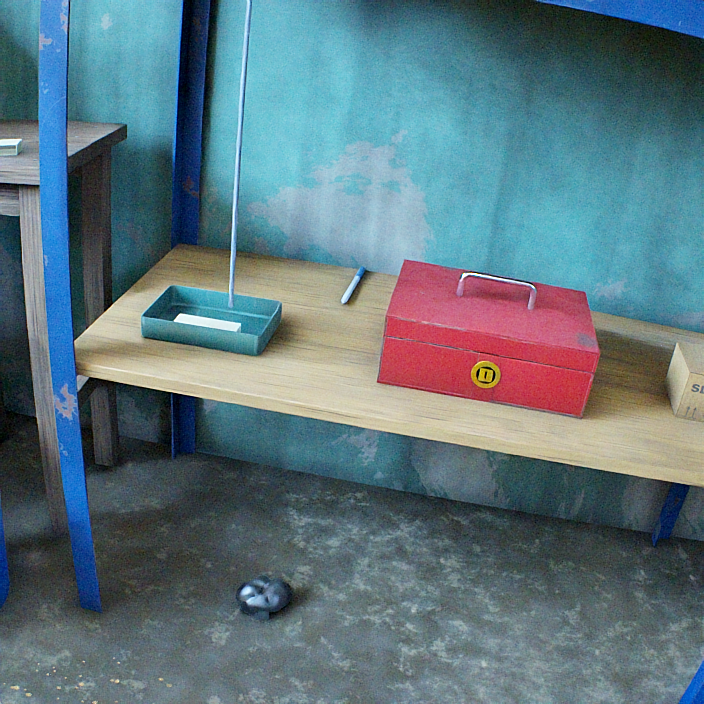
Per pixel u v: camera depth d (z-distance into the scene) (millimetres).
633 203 1150
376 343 1053
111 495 1382
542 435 898
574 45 1052
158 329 993
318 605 1211
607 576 1320
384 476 1476
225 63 1158
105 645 1088
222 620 1161
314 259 1293
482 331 907
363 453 1459
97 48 1174
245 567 1267
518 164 1157
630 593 1286
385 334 931
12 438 1492
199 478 1454
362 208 1237
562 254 1213
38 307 1071
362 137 1181
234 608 1186
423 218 1227
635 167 1122
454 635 1180
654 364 1091
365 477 1484
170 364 953
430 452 1433
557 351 901
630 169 1126
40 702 980
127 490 1400
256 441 1489
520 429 904
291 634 1153
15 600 1134
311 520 1385
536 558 1350
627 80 1061
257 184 1247
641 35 1023
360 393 938
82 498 1030
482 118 1133
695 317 1217
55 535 1273
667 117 1075
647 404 987
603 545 1393
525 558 1347
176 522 1342
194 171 1242
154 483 1426
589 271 1218
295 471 1503
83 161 1049
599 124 1102
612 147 1115
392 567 1301
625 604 1261
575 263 1216
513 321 940
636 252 1187
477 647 1161
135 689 1027
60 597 1155
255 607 1162
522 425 912
